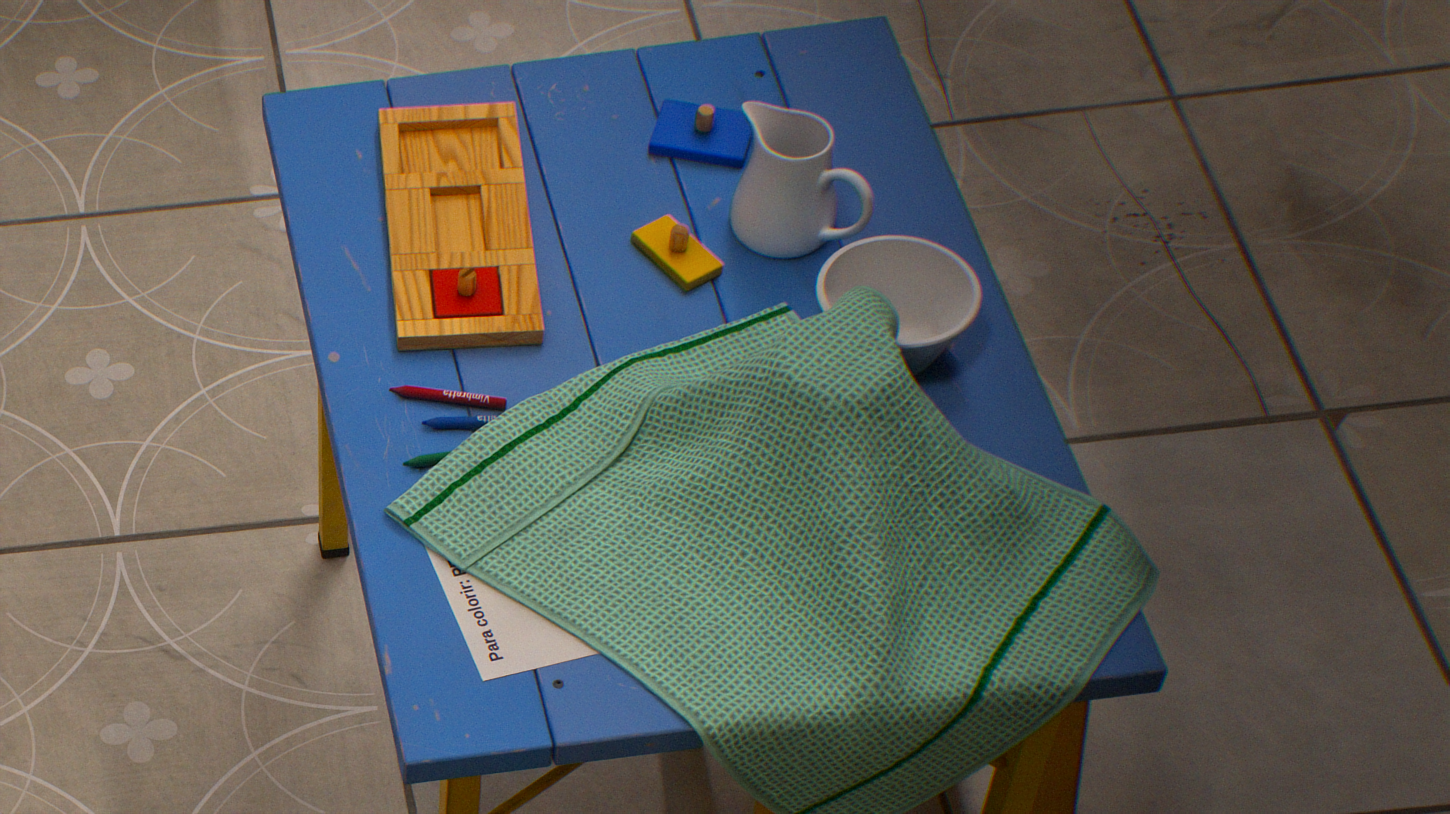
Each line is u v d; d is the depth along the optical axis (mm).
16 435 2856
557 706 1957
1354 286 2887
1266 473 2744
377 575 2037
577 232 2245
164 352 2918
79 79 3188
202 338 2928
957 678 1949
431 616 2011
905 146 2285
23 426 2863
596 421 2104
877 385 1971
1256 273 2908
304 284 2225
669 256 2207
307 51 3198
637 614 1999
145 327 2942
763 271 2208
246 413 2859
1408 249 2915
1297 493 2727
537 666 1978
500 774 2568
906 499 1985
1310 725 2559
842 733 1950
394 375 2159
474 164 2291
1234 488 2735
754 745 1951
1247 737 2554
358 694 2633
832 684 1948
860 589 1954
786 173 2159
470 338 2164
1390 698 2574
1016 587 1996
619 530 2047
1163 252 2932
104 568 2743
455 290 2188
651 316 2184
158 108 3151
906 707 1943
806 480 1984
